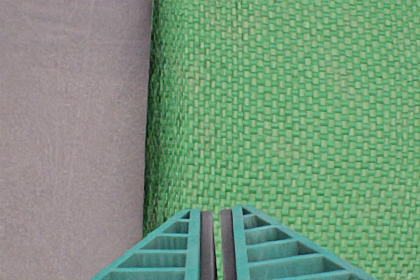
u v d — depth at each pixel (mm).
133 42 408
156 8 409
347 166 410
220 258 402
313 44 407
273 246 167
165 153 394
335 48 410
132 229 412
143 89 410
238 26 399
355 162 411
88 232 406
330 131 407
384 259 421
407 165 418
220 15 398
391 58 417
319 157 406
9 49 391
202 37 396
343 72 410
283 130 402
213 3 398
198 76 394
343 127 409
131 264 167
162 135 394
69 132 401
